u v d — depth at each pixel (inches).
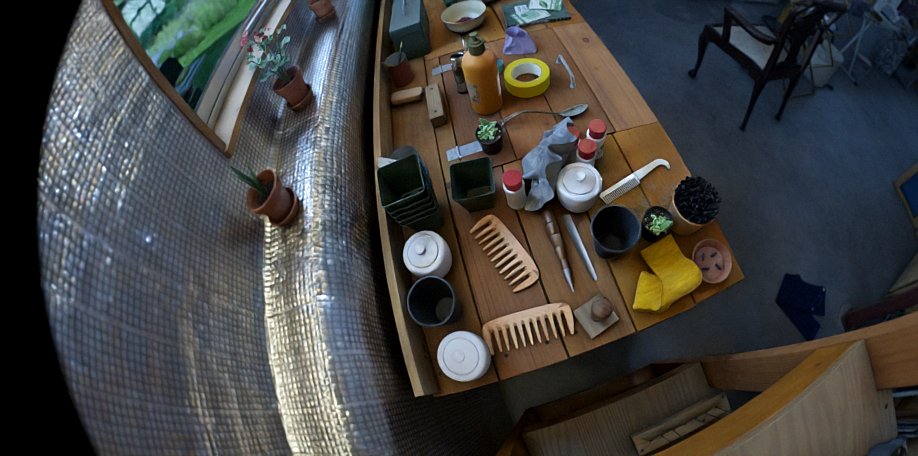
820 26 48.12
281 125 20.58
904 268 57.34
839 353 11.74
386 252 22.49
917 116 87.48
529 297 24.78
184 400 5.58
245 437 8.30
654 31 90.90
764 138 73.83
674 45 88.12
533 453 28.72
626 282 25.25
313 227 17.19
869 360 10.44
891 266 57.97
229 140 13.45
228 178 13.53
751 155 71.39
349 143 23.07
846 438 8.87
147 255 5.95
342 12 28.46
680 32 91.49
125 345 3.22
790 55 55.67
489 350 21.32
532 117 31.94
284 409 12.12
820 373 11.28
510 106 32.59
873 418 8.97
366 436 13.03
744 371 23.89
